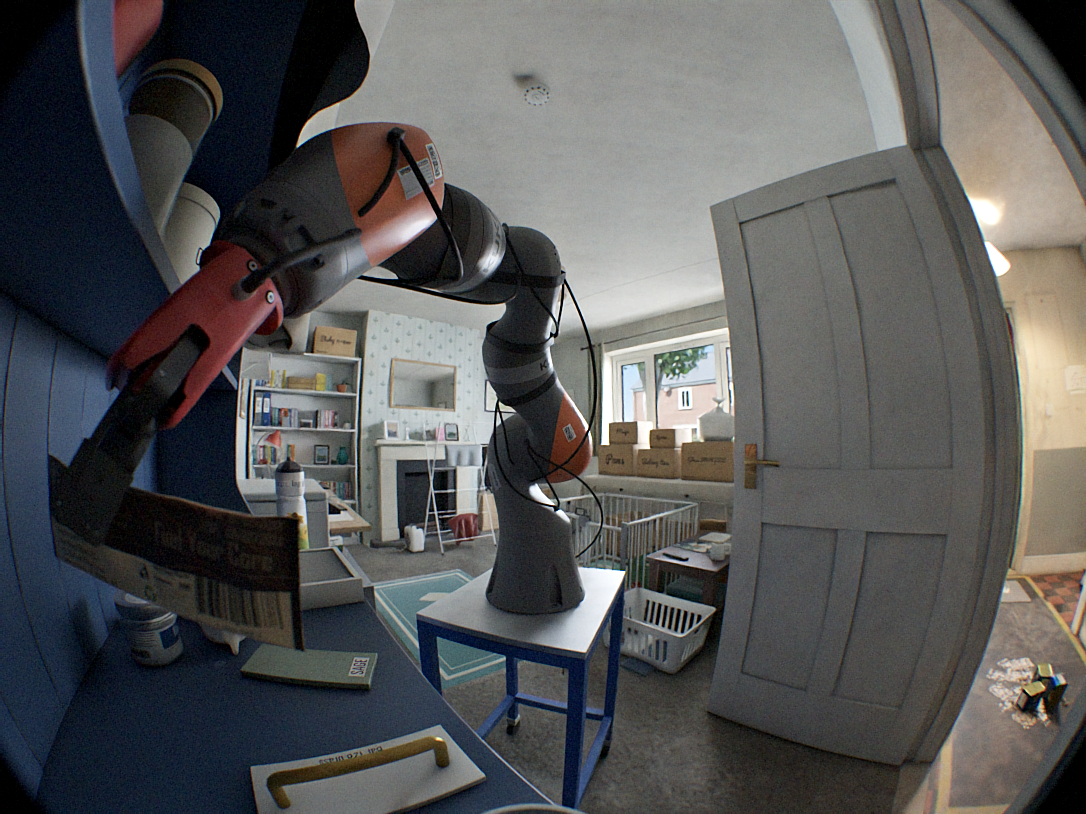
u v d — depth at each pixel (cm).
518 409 73.6
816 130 105.2
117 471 9.3
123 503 9.7
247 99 27.1
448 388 420.8
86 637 15.1
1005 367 45.8
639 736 100.8
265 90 26.9
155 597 9.8
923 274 63.3
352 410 369.3
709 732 96.4
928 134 47.2
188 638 28.0
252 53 20.4
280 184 17.0
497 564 81.5
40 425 13.3
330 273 20.9
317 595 45.9
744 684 99.4
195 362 12.9
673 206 190.7
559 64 98.4
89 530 7.8
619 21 76.0
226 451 60.2
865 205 74.5
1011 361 43.9
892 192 65.9
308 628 39.3
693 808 62.8
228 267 13.9
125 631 19.1
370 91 103.1
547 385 72.1
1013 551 113.2
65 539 8.0
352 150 19.9
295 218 17.2
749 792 63.0
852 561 79.4
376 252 24.7
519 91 112.8
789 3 48.9
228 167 38.6
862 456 80.5
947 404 60.5
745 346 112.1
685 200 183.1
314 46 32.7
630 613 199.6
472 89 110.4
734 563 111.0
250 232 16.4
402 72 96.5
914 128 48.6
